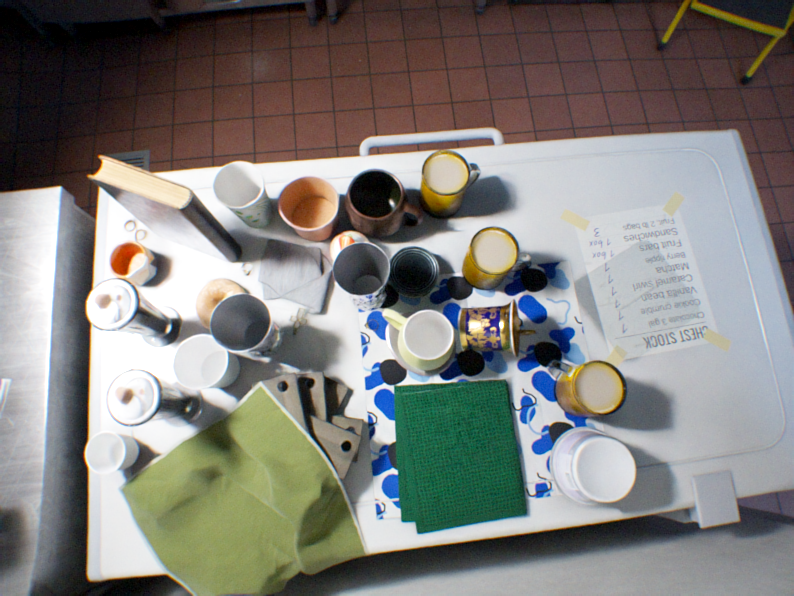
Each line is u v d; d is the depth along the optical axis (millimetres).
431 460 775
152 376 655
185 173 892
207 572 733
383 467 781
